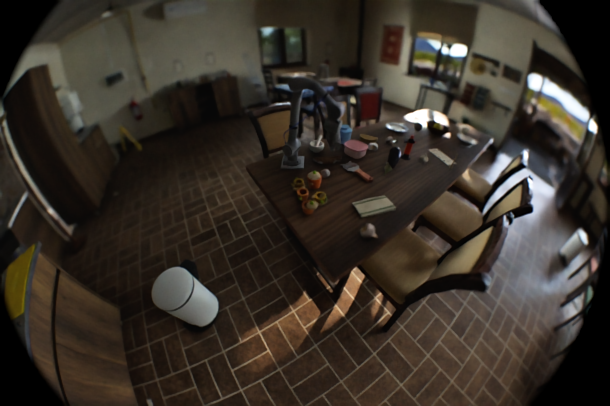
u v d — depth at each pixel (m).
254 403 0.772
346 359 0.950
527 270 1.130
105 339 0.716
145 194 2.165
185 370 0.876
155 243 1.606
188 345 0.998
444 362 0.831
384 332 1.046
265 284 1.335
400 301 0.789
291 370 0.920
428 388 0.737
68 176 1.396
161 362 0.886
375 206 0.833
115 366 0.649
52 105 1.076
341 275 0.625
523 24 1.135
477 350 0.818
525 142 3.418
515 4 0.855
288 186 0.974
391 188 0.936
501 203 0.898
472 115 2.980
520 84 1.858
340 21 4.209
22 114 0.655
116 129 3.039
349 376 0.875
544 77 2.373
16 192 0.818
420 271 0.874
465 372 0.738
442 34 2.642
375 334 1.044
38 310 0.327
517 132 3.736
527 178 0.746
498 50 1.905
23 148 0.820
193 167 2.568
